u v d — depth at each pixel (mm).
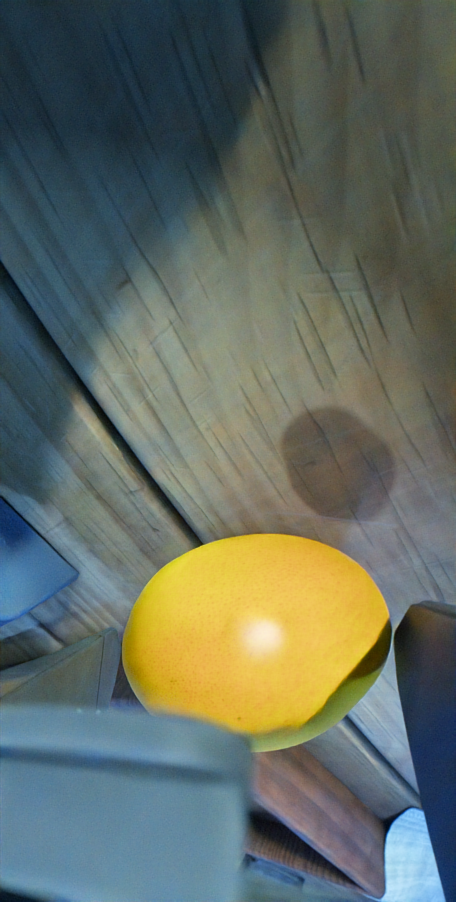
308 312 90
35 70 85
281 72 73
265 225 84
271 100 75
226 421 112
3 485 172
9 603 179
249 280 90
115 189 90
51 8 79
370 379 94
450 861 87
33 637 285
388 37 68
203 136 80
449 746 86
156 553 162
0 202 101
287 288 89
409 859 267
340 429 103
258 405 106
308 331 92
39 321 119
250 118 77
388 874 269
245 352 99
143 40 77
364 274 84
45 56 83
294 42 71
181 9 73
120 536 164
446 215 76
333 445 106
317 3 69
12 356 127
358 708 185
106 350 112
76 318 110
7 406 141
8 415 143
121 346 110
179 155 83
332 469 111
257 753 217
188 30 74
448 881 88
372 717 186
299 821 234
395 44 68
